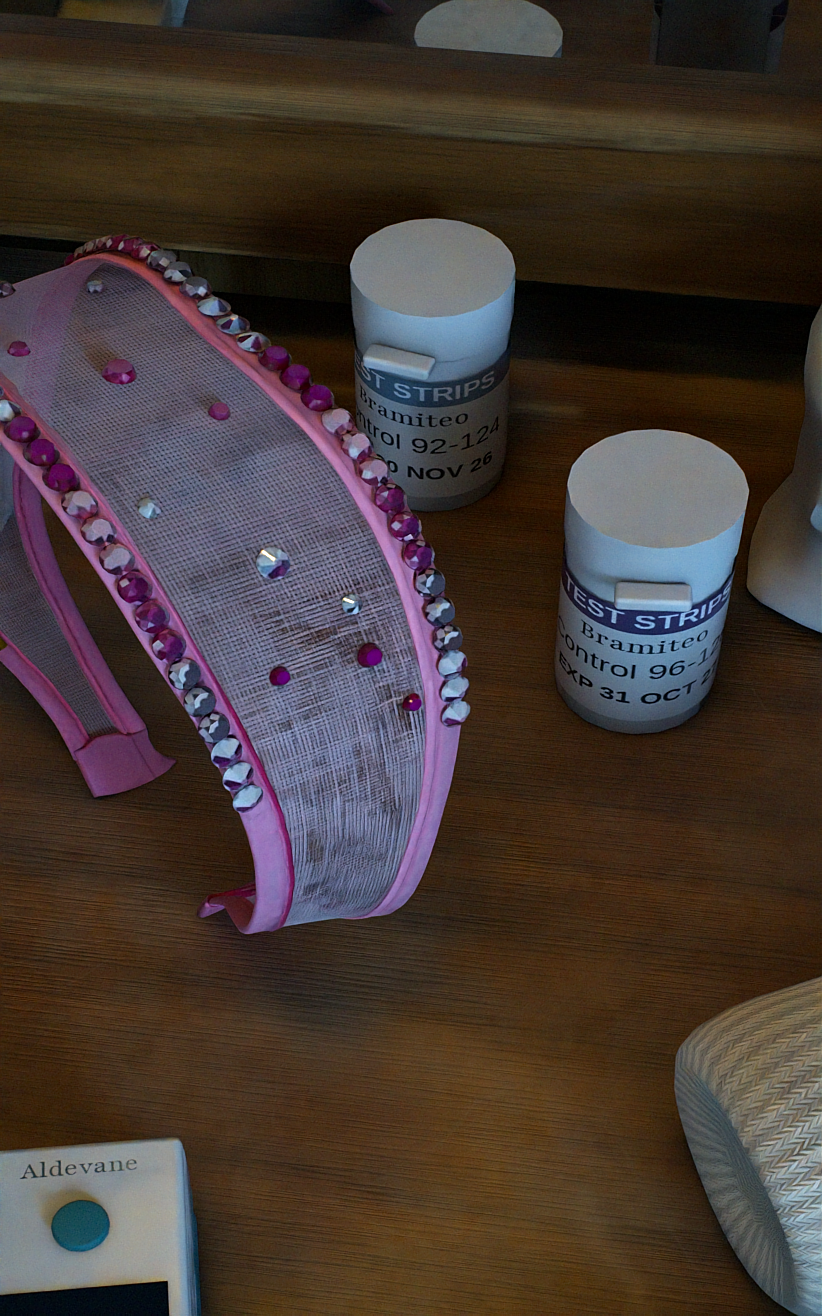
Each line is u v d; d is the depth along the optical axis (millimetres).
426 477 497
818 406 443
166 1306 352
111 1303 352
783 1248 367
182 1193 365
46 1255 357
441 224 475
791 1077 364
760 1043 372
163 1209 363
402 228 474
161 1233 360
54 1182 366
